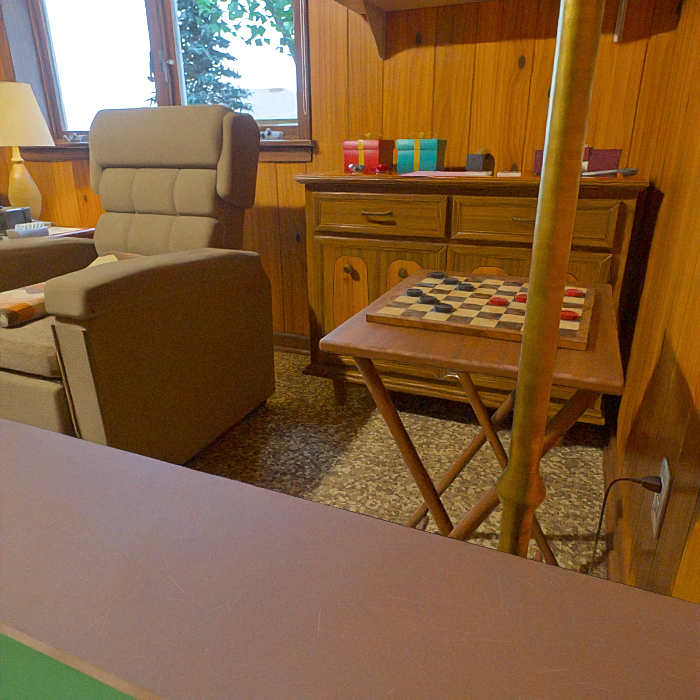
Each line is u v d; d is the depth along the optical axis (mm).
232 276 1586
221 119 1637
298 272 2357
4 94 2029
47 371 1255
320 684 202
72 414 1264
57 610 235
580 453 1663
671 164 1294
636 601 238
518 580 250
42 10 2649
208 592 244
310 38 2003
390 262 1678
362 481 1531
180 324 1417
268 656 213
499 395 1687
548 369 412
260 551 268
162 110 1715
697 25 1209
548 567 257
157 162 1750
